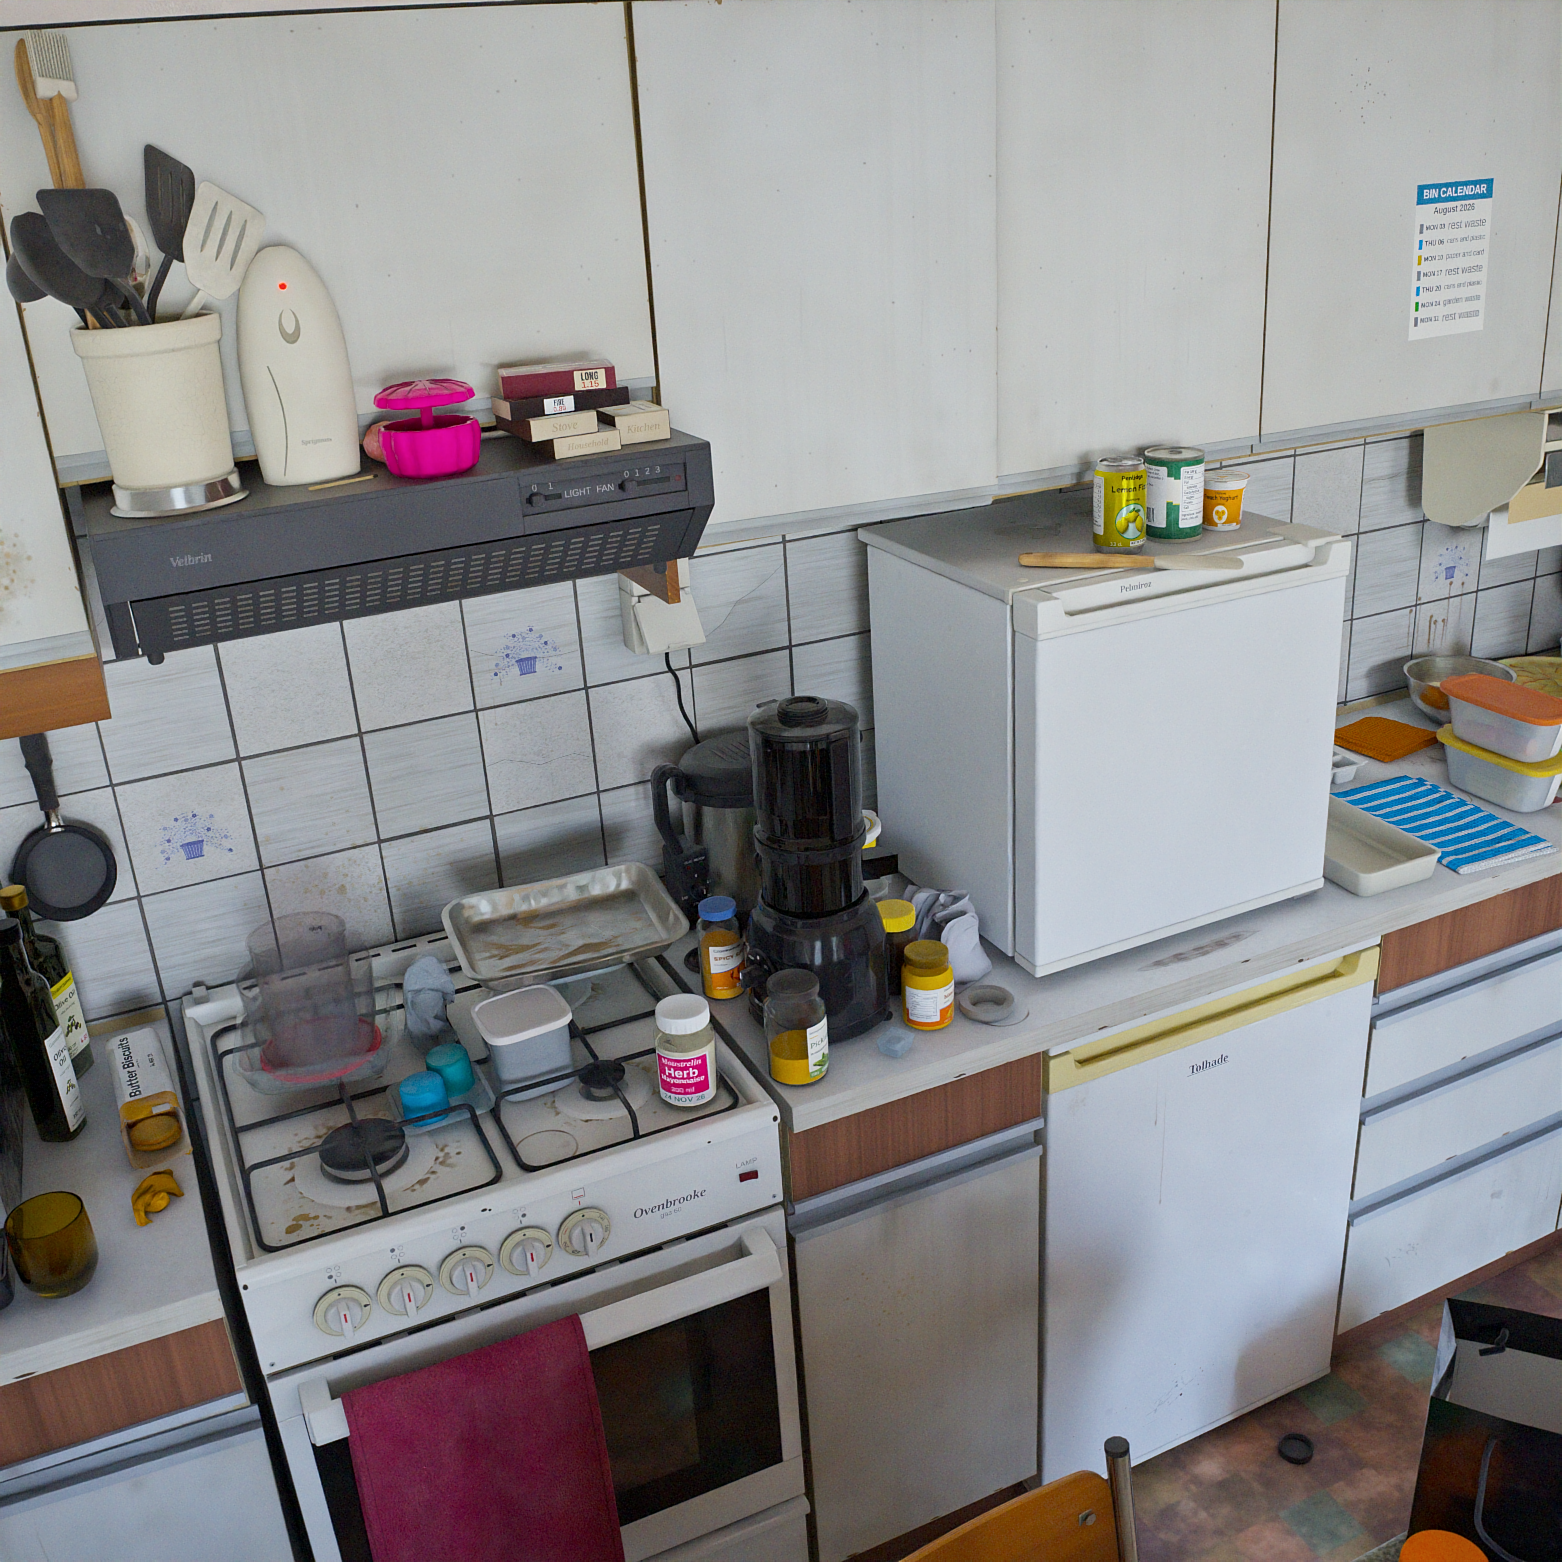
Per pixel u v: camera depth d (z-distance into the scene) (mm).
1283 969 2047
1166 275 1929
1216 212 1930
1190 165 1892
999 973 1993
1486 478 2451
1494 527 2545
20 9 1325
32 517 1467
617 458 1515
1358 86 1961
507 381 1494
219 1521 1623
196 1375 1553
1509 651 2915
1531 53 2066
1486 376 2222
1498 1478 1115
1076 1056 1974
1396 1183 2357
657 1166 1686
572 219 1596
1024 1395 2117
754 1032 1897
